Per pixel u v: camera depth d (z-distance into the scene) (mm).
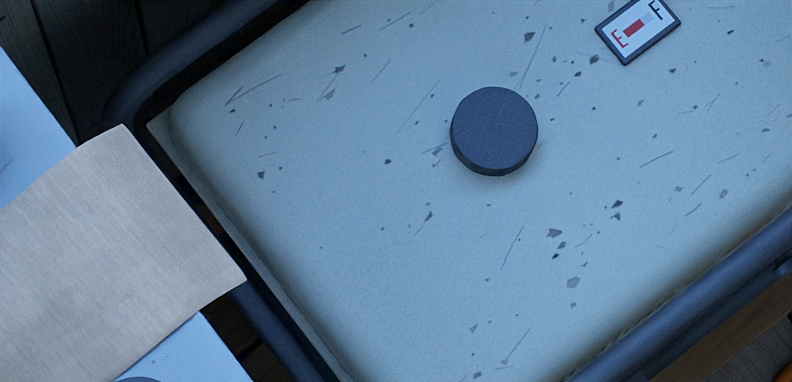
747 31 1882
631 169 1850
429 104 1862
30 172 1466
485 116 1837
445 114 1860
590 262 1830
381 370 1809
